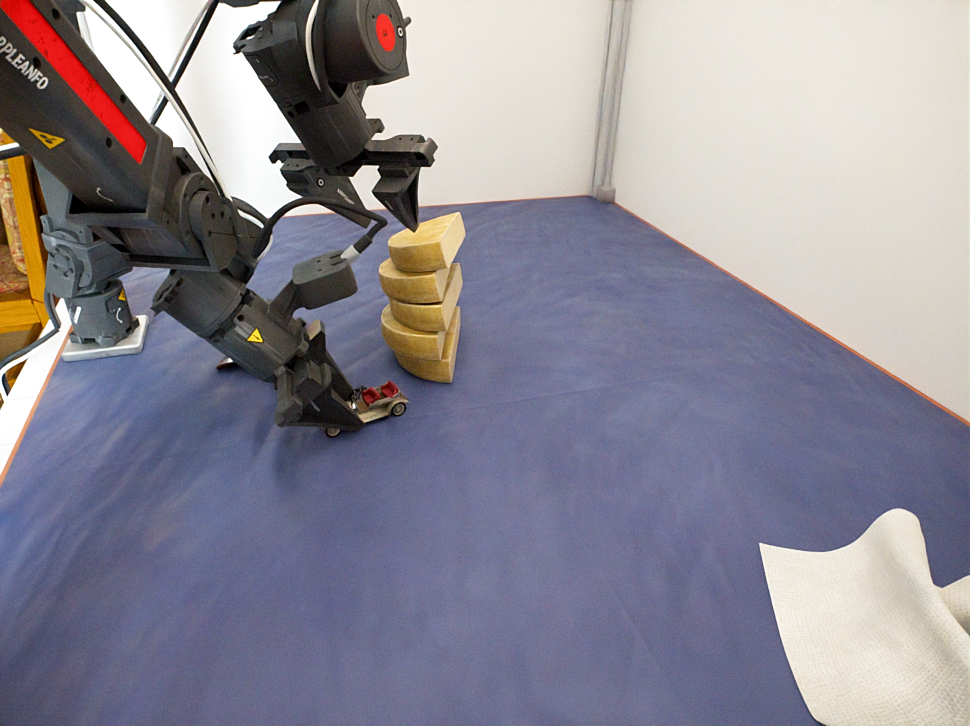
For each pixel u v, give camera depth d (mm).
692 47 970
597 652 412
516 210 1197
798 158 806
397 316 670
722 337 786
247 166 1079
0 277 1920
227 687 385
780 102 820
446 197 1212
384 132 1118
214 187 474
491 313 826
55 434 591
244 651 406
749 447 599
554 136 1214
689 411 648
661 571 470
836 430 625
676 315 835
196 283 491
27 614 424
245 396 652
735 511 526
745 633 426
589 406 651
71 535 485
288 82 469
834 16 724
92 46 931
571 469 567
